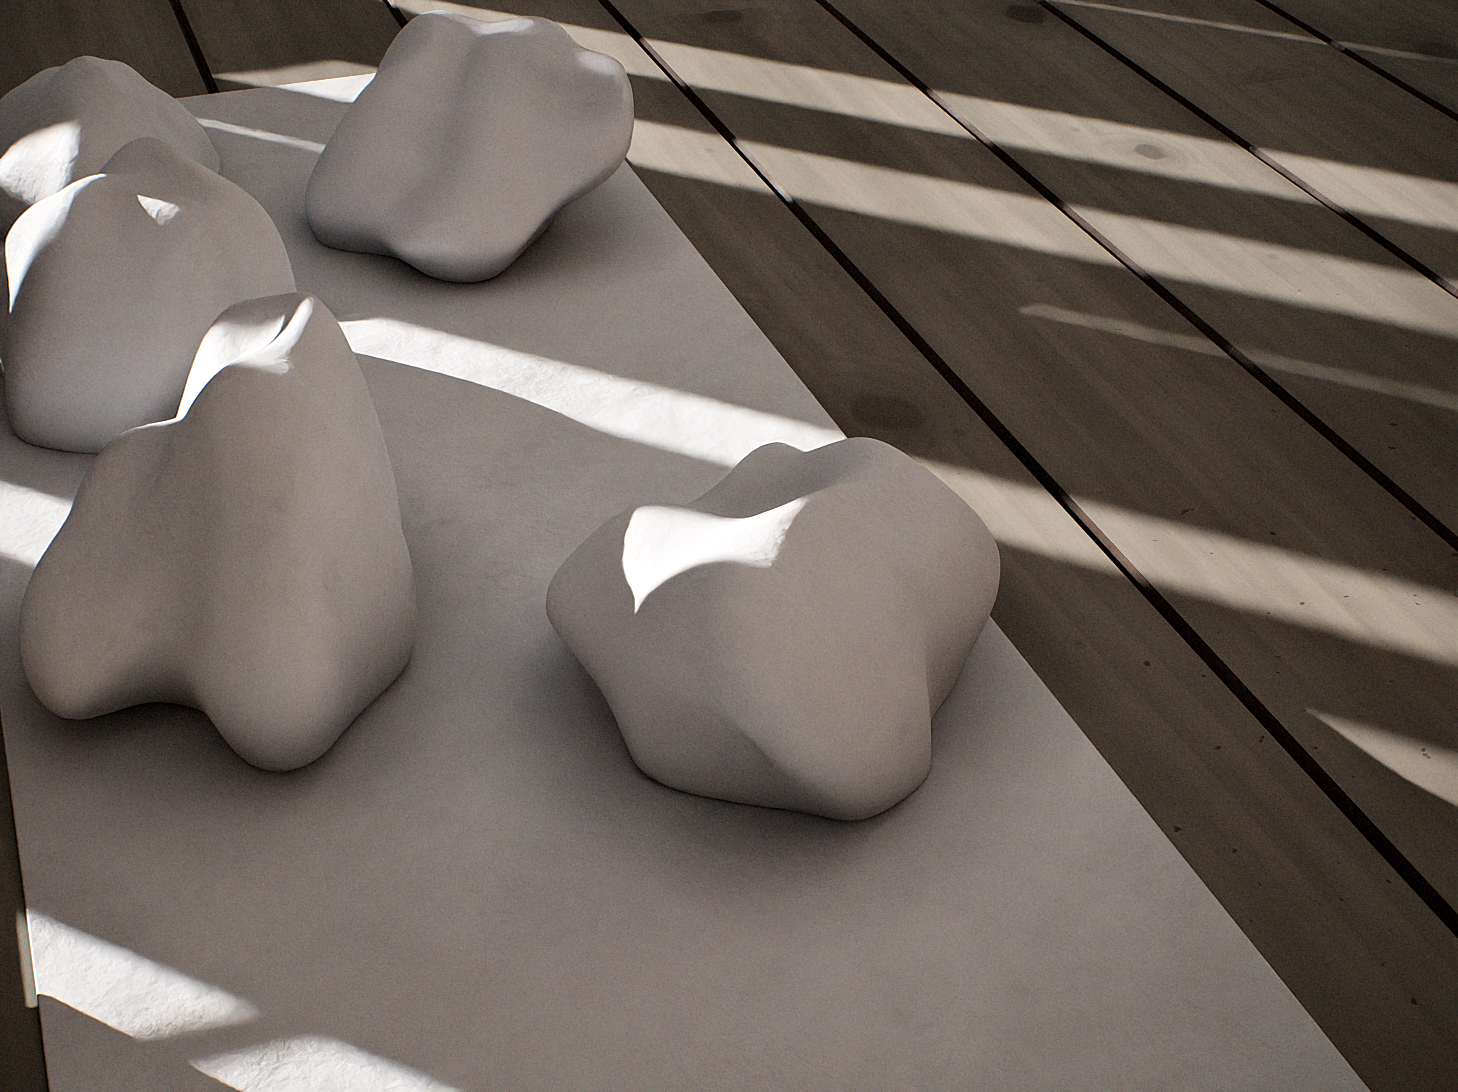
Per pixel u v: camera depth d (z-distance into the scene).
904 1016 0.651
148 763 0.757
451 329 1.024
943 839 0.717
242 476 0.737
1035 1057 0.637
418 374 0.988
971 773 0.746
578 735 0.766
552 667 0.800
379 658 0.770
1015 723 0.768
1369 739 0.761
